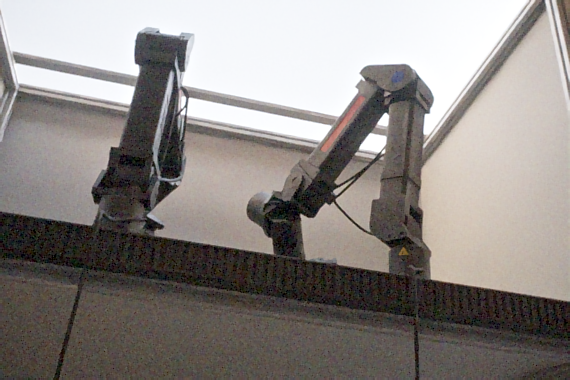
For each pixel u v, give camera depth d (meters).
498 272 1.317
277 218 1.086
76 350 1.112
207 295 0.775
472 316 0.794
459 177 1.594
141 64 0.981
